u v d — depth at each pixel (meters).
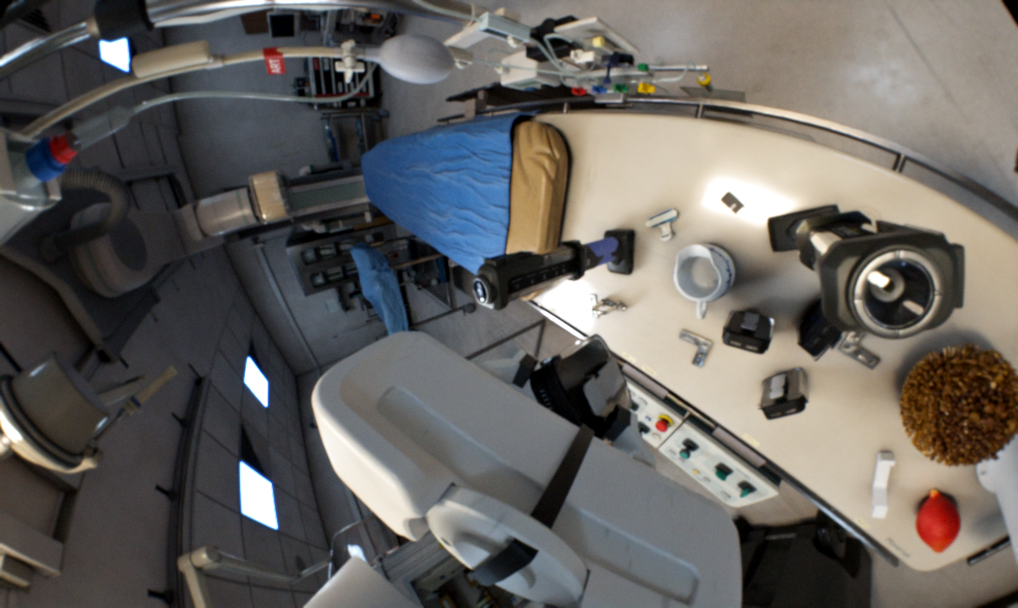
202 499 1.107
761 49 0.467
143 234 0.858
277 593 1.238
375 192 1.520
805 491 0.308
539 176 0.482
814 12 0.274
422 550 2.689
